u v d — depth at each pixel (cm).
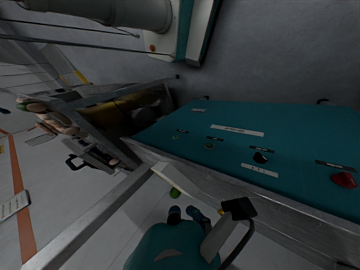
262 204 24.1
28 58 210.2
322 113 46.4
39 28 148.8
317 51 51.5
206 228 13.6
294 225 23.9
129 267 8.4
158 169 35.8
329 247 23.3
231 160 31.6
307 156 29.5
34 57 215.1
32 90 223.1
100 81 172.6
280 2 47.0
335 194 21.4
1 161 139.0
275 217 25.9
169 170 36.0
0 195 93.9
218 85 86.0
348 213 18.8
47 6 26.7
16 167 124.2
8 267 55.1
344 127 37.3
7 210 80.1
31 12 132.6
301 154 30.3
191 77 92.2
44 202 83.0
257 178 26.1
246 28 57.1
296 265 44.7
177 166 35.1
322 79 57.1
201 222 14.9
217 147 37.0
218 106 68.2
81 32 116.3
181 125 53.4
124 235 60.0
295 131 38.8
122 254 53.8
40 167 118.9
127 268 8.5
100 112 115.4
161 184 83.2
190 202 69.9
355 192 21.3
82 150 60.7
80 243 37.2
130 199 76.5
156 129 53.2
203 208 66.1
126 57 111.0
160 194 76.7
